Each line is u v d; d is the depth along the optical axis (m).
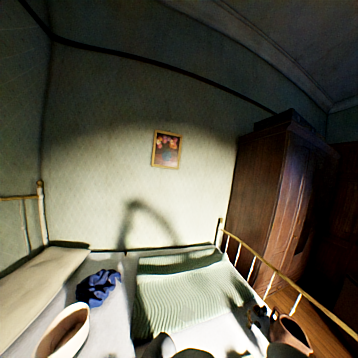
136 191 1.030
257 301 0.629
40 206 0.744
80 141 0.838
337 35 0.949
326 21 0.881
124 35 0.794
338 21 0.882
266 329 0.464
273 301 1.054
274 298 1.090
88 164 0.881
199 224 1.282
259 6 0.840
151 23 0.835
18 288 0.411
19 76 0.528
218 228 1.304
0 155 0.494
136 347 0.373
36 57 0.588
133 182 1.011
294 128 0.744
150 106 0.962
